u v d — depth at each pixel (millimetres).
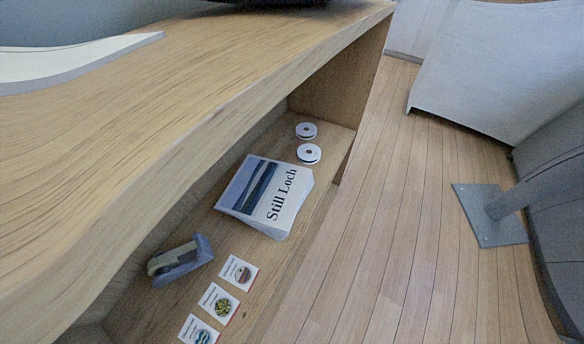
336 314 689
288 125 653
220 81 67
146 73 79
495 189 1026
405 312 680
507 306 648
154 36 125
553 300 645
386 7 236
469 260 789
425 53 2113
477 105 1128
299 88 613
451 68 1057
